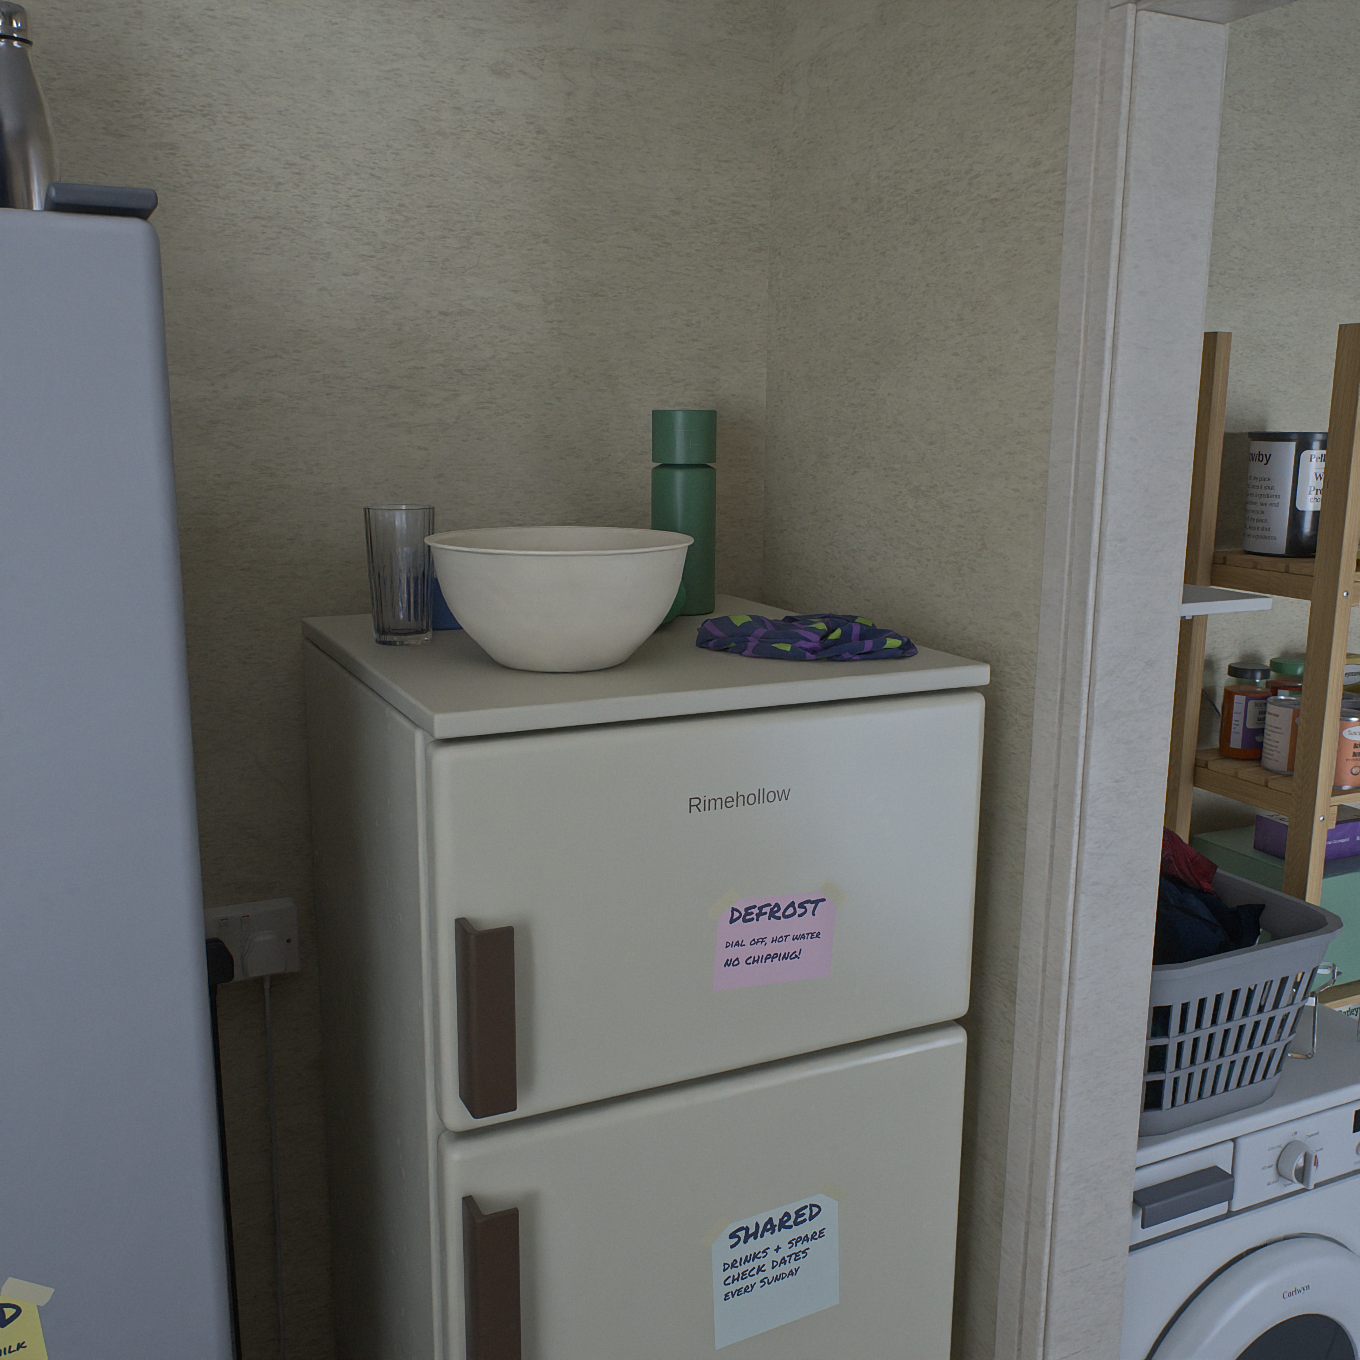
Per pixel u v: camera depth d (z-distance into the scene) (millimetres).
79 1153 955
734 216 1742
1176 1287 1626
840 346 1638
